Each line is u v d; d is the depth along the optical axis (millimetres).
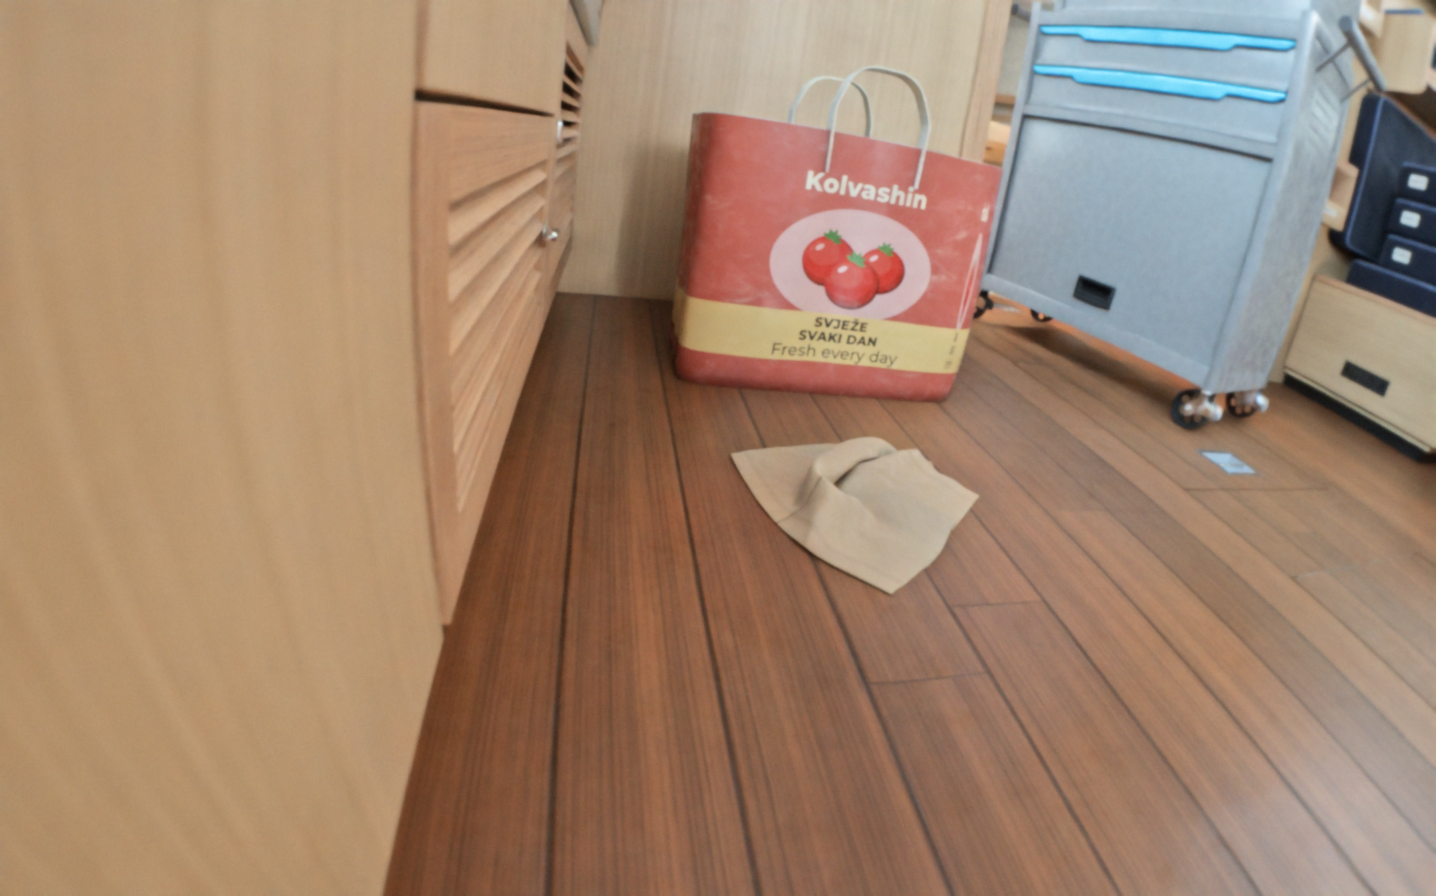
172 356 79
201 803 79
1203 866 255
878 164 718
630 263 1152
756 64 1020
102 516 63
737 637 419
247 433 104
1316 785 294
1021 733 356
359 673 164
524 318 549
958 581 502
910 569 509
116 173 60
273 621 114
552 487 559
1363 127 1131
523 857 257
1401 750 307
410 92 174
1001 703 380
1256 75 743
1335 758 313
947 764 333
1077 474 723
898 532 557
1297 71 669
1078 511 636
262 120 95
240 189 92
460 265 293
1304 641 441
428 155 199
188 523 84
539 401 718
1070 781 320
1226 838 269
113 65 54
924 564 517
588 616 419
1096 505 654
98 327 61
